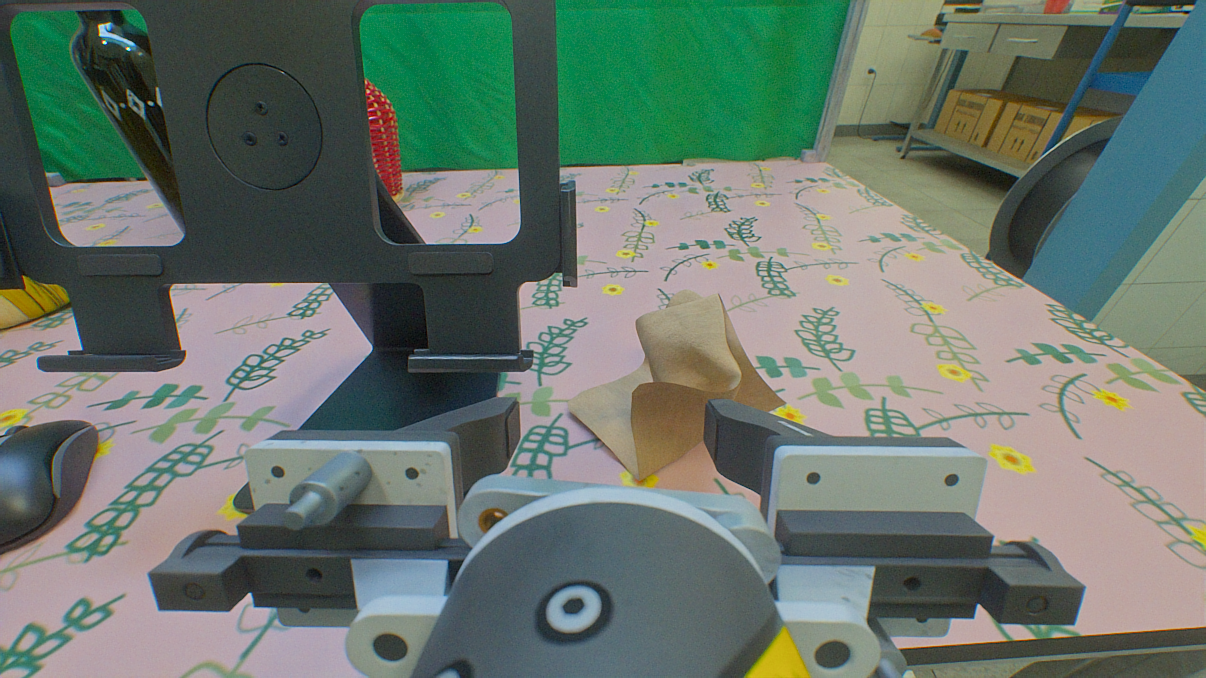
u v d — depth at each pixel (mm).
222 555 89
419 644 73
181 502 249
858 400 305
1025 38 2375
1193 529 227
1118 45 2221
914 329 370
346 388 311
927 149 3546
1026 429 282
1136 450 267
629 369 335
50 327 393
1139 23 1876
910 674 593
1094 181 1028
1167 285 1056
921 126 3960
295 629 196
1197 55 847
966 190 2798
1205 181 904
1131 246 982
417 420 285
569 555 55
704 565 57
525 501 76
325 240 185
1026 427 283
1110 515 234
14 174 183
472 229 556
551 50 168
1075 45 2213
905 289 422
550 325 383
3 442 243
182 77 173
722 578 56
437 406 295
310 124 176
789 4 658
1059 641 193
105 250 188
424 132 748
